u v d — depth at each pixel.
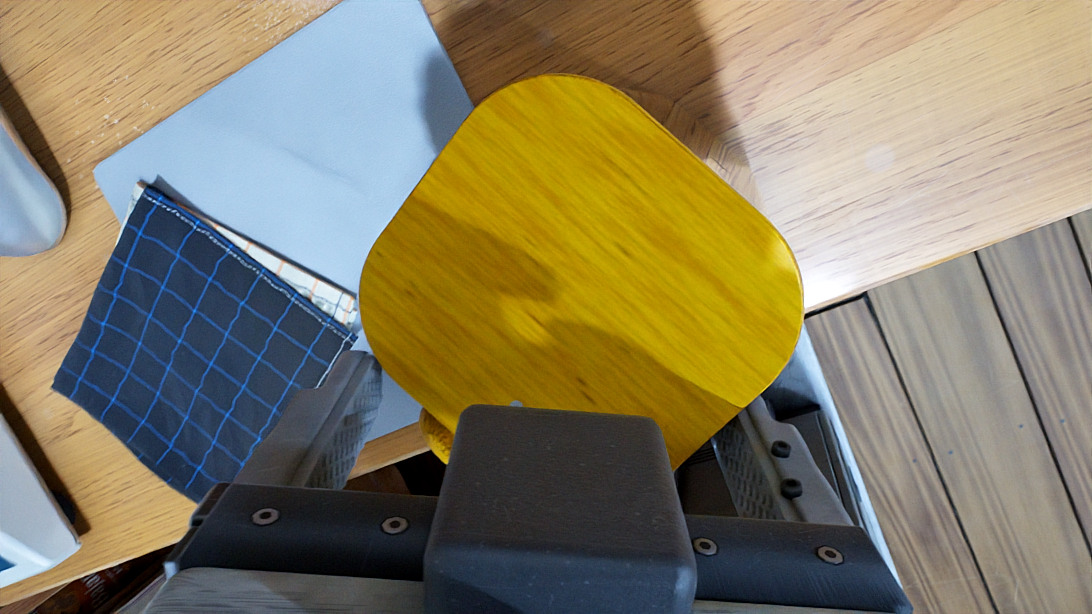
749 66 0.323
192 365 0.420
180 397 0.432
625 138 0.164
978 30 0.298
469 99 0.356
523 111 0.168
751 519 0.123
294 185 0.388
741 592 0.106
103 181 0.417
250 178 0.394
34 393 0.482
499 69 0.350
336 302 0.393
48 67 0.411
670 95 0.334
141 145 0.405
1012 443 1.188
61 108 0.416
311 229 0.393
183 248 0.400
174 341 0.419
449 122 0.358
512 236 0.177
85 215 0.433
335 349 0.396
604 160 0.167
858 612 0.104
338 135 0.375
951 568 1.270
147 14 0.387
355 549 0.108
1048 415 1.163
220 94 0.384
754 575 0.109
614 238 0.171
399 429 0.420
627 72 0.336
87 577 1.053
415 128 0.363
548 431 0.103
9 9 0.407
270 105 0.379
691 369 0.175
